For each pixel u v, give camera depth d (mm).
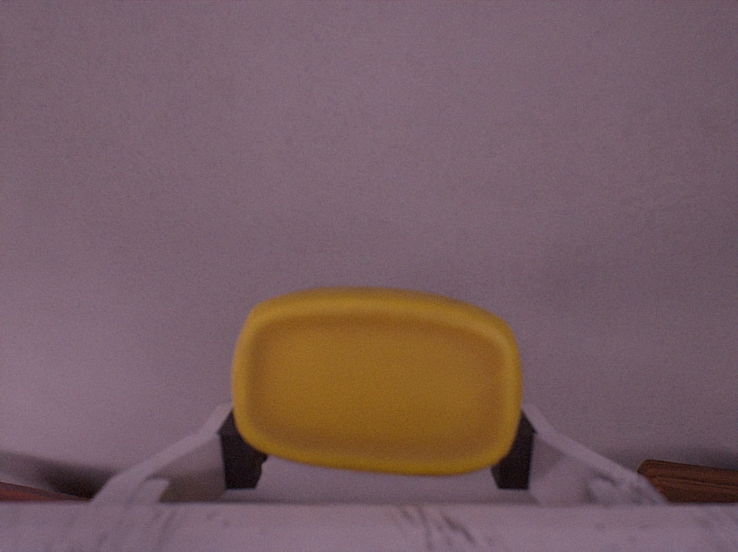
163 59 215
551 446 93
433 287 273
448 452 80
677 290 241
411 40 188
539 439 96
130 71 222
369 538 59
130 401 445
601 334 271
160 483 81
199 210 270
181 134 239
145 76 222
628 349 275
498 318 87
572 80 186
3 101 247
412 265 266
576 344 280
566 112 195
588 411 319
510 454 100
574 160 207
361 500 488
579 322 269
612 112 191
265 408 84
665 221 218
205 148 242
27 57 228
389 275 274
